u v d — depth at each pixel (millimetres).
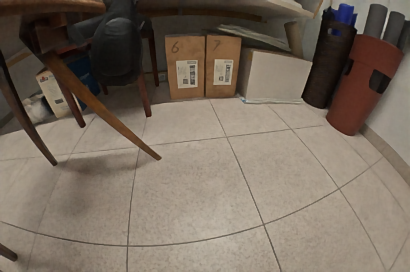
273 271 199
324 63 599
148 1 453
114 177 376
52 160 352
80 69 640
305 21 730
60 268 151
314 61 673
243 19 807
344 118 530
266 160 443
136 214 299
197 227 286
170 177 391
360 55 354
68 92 442
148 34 598
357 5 354
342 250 194
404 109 291
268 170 411
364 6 317
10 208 198
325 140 524
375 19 235
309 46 857
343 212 272
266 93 766
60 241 199
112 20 259
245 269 211
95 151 454
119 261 207
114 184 357
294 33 665
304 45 904
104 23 273
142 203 323
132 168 407
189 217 304
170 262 222
